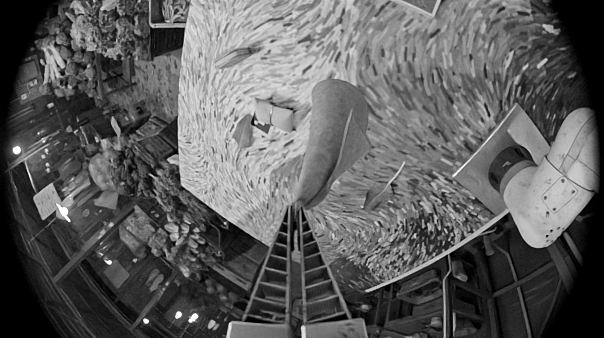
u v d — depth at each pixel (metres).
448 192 0.509
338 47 0.429
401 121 0.469
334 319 0.078
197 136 0.796
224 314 4.956
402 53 0.380
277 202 0.818
